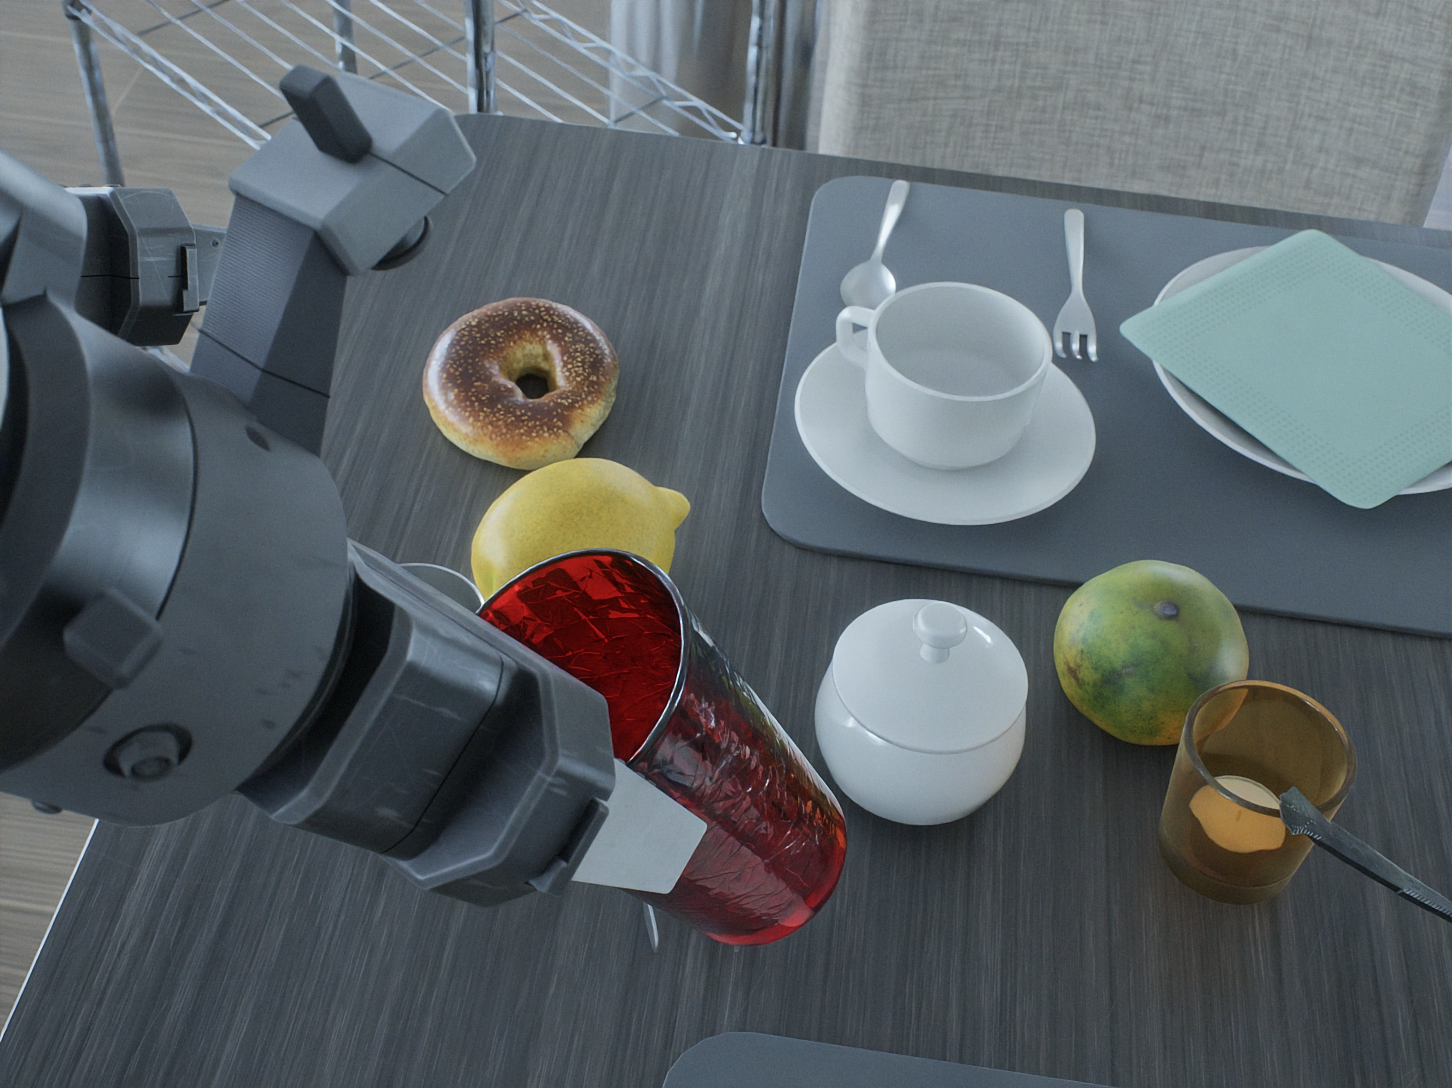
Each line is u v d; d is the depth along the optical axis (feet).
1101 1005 2.277
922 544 2.796
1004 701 2.330
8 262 1.080
